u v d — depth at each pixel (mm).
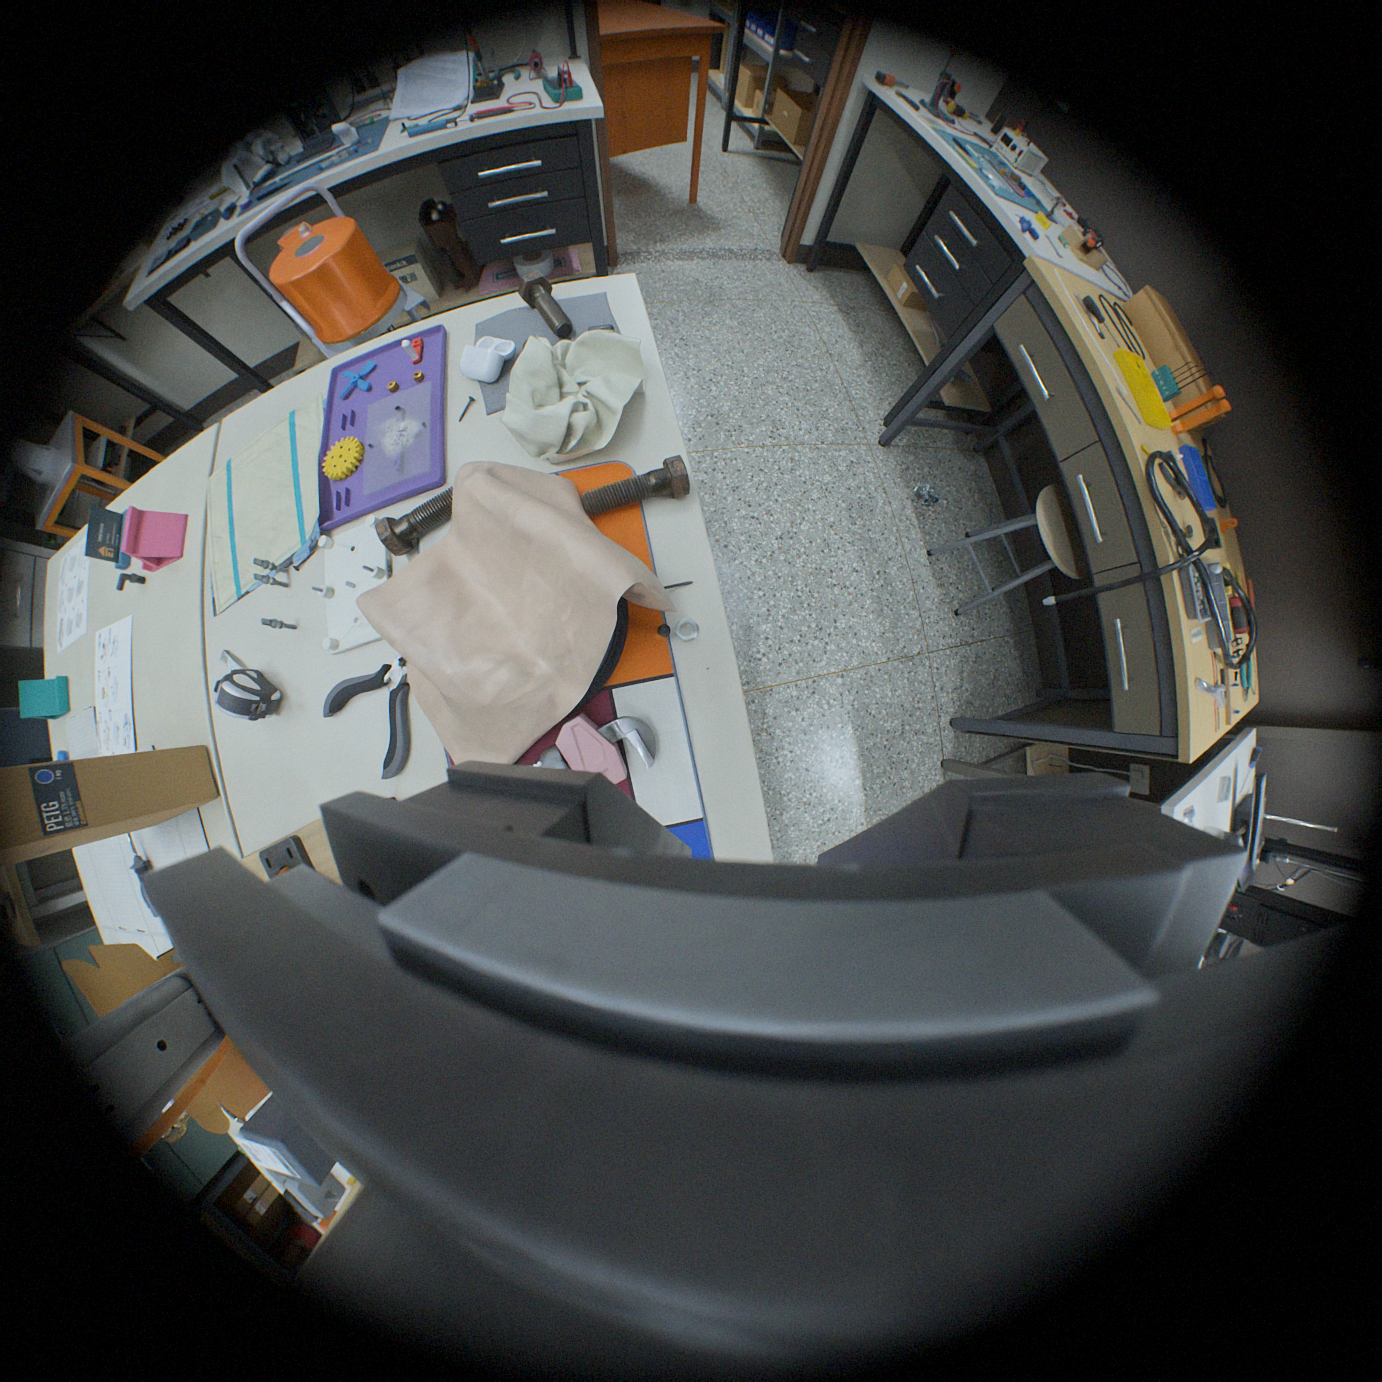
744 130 1069
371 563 265
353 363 258
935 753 1137
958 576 1140
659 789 290
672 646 292
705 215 1061
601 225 607
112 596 235
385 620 195
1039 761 983
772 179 1084
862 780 1117
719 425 1075
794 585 1095
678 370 1064
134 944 188
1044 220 352
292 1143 200
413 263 672
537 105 299
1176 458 382
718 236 1067
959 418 1145
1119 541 464
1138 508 410
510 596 226
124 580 216
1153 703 456
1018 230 360
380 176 329
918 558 1127
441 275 827
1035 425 879
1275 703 380
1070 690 1006
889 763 1123
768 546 1089
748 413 1082
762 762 1093
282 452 258
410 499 274
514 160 394
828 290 1103
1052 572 1021
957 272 559
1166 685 429
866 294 1117
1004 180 357
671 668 290
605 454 287
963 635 1142
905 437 1125
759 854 299
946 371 716
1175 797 397
